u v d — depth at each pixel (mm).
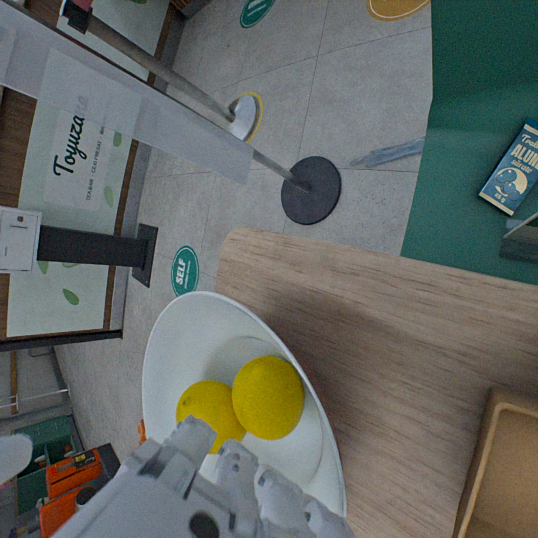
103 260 1683
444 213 379
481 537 108
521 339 118
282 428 147
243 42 1449
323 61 1062
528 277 305
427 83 782
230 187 1379
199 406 157
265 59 1305
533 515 103
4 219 1148
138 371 1974
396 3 854
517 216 318
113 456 2262
